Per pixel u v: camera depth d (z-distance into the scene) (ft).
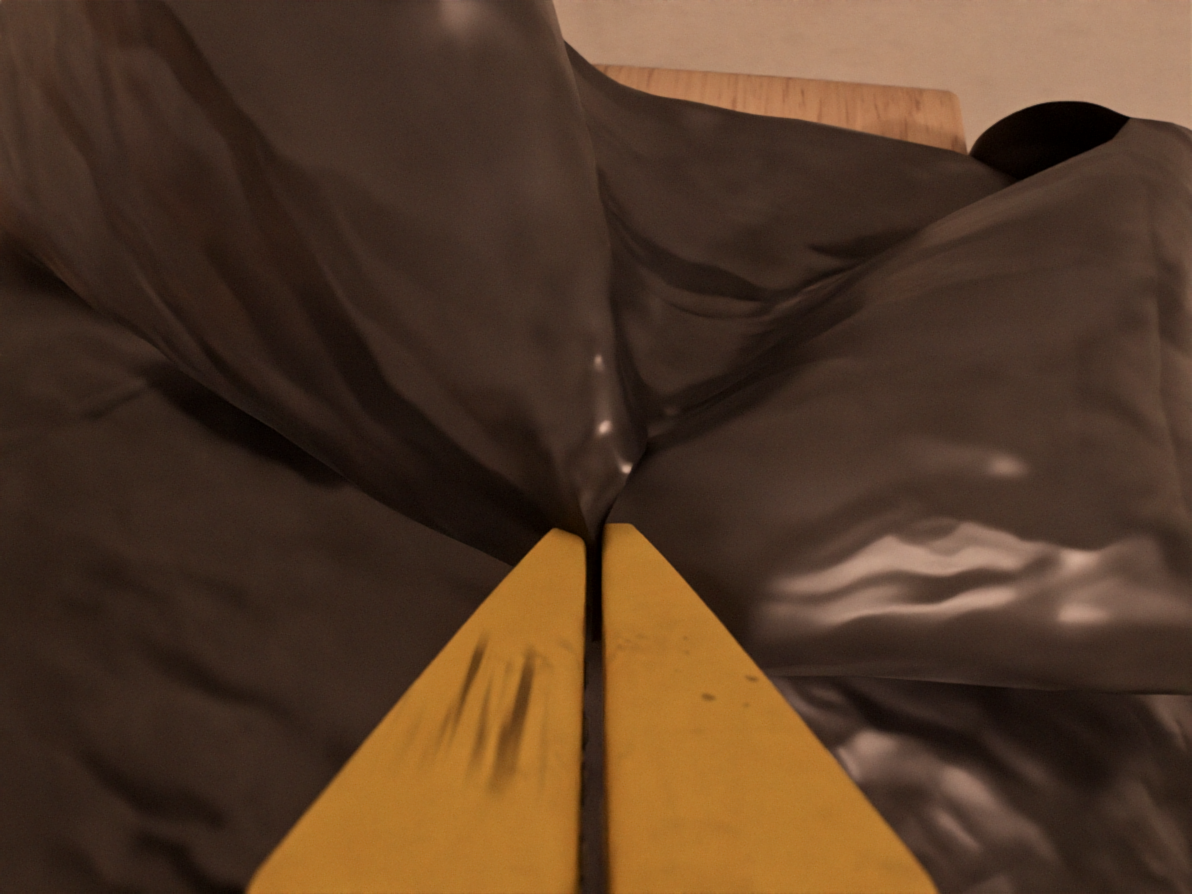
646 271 0.592
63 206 0.467
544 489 0.375
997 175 0.661
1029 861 0.456
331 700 0.494
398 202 0.364
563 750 0.216
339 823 0.183
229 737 0.488
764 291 0.614
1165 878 0.485
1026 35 0.735
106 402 0.626
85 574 0.553
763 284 0.622
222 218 0.407
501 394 0.372
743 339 0.562
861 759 0.468
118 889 0.425
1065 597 0.383
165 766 0.477
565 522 0.376
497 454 0.386
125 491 0.585
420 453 0.411
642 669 0.255
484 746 0.214
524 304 0.364
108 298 0.476
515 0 0.367
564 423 0.359
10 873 0.426
